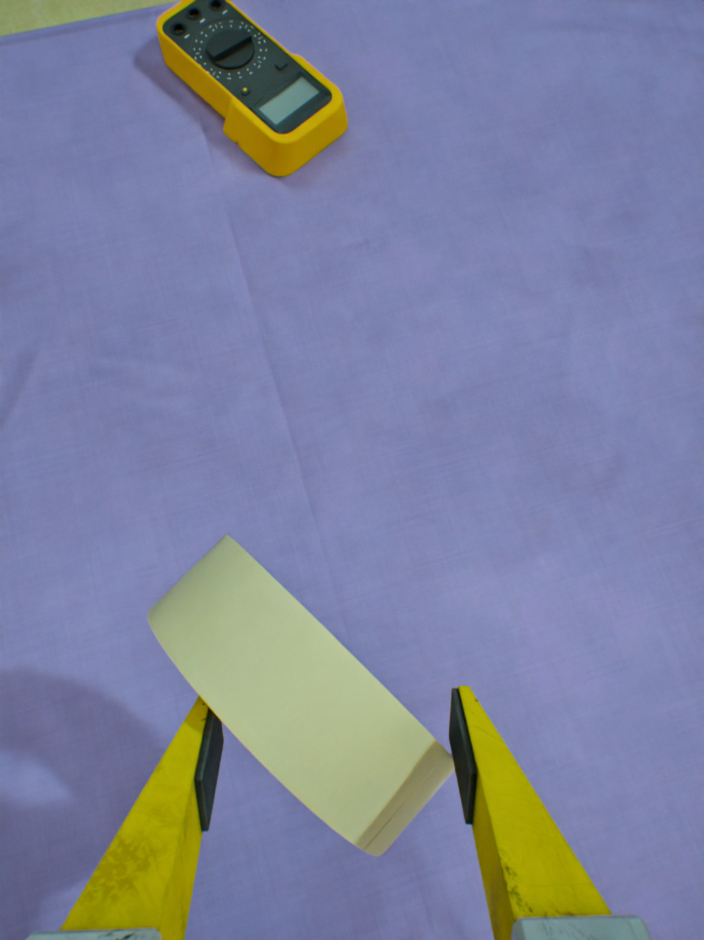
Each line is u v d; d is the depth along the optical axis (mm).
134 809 180
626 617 452
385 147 550
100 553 455
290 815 414
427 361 499
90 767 419
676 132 560
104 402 485
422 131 555
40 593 447
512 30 586
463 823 415
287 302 510
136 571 453
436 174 544
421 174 544
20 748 421
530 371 499
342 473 474
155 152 544
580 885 160
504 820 175
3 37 571
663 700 438
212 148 546
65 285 509
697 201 542
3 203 527
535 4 594
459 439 483
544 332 508
